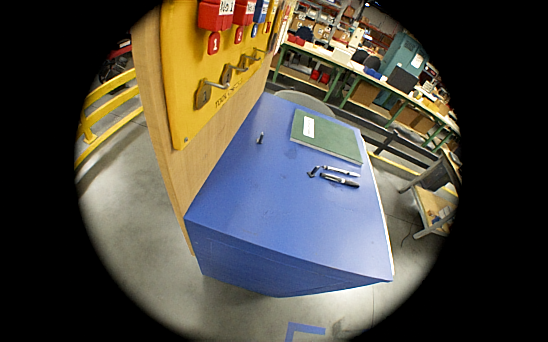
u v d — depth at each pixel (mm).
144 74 124
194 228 352
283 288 640
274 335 860
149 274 899
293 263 366
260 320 903
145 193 1216
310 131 634
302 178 482
